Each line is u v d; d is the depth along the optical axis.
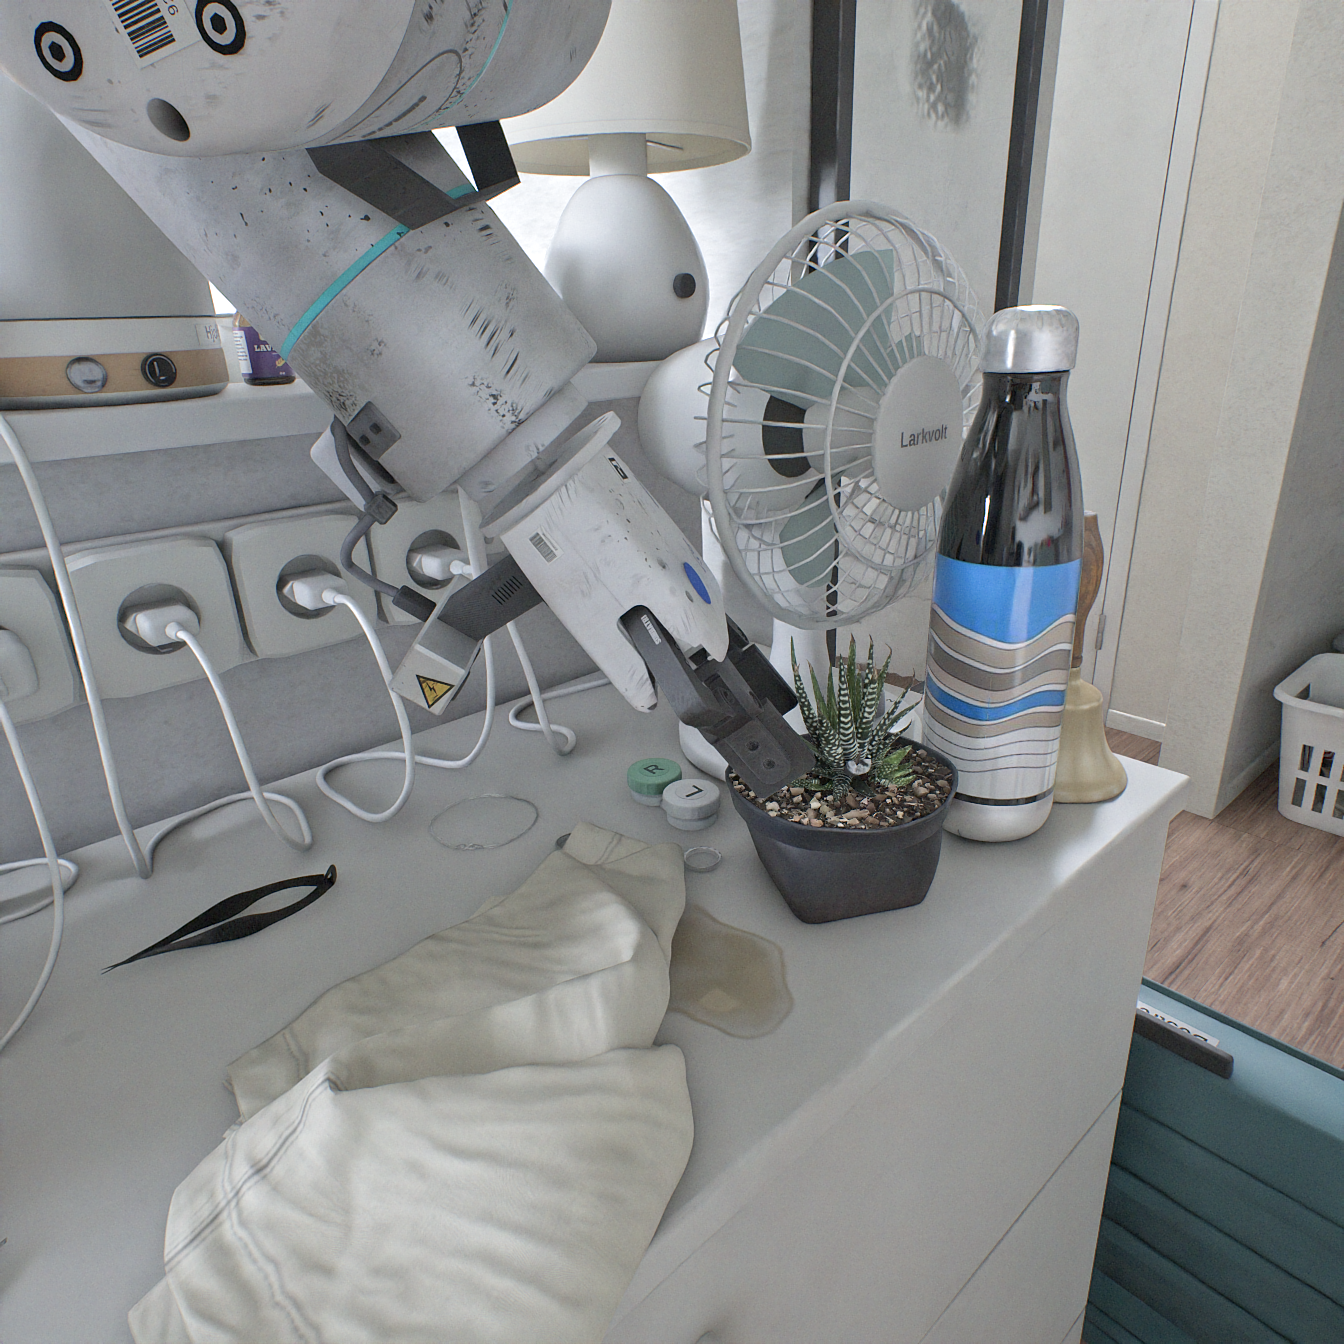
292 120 0.184
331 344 0.320
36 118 0.381
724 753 0.407
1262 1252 0.655
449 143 0.995
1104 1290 0.908
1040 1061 0.508
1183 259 1.907
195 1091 0.351
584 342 0.352
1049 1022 0.502
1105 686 2.270
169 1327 0.266
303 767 0.621
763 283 0.433
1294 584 1.871
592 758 0.599
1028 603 0.429
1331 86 1.439
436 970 0.391
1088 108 1.961
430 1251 0.268
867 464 0.501
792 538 0.480
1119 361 2.047
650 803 0.537
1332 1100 0.570
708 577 0.421
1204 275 1.887
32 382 0.398
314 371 0.333
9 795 0.511
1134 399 2.042
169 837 0.528
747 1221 0.334
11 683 0.436
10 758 0.507
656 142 0.656
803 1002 0.382
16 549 0.485
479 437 0.331
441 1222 0.271
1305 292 1.529
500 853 0.497
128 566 0.494
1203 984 1.434
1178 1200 0.694
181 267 0.425
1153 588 2.128
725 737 0.395
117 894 0.476
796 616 0.512
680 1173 0.296
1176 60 1.826
